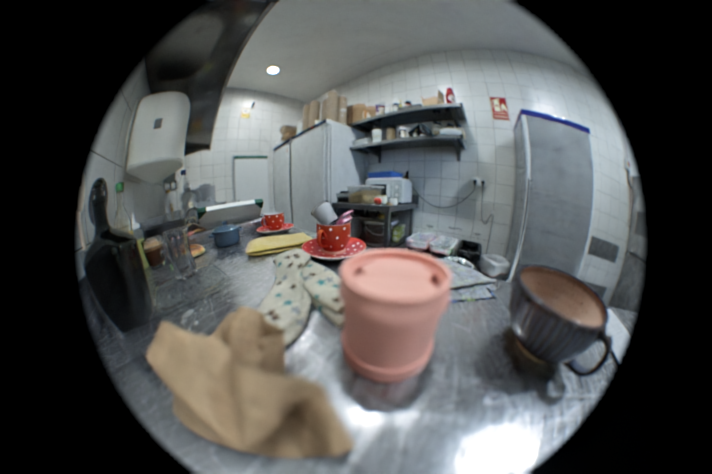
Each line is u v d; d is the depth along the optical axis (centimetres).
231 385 6.2
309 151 174.2
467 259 126.5
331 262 35.6
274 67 127.7
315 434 5.1
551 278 13.0
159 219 46.4
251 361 6.3
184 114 24.5
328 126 151.6
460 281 25.1
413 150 172.2
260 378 5.1
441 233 176.9
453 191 157.0
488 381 8.8
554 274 12.6
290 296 20.4
